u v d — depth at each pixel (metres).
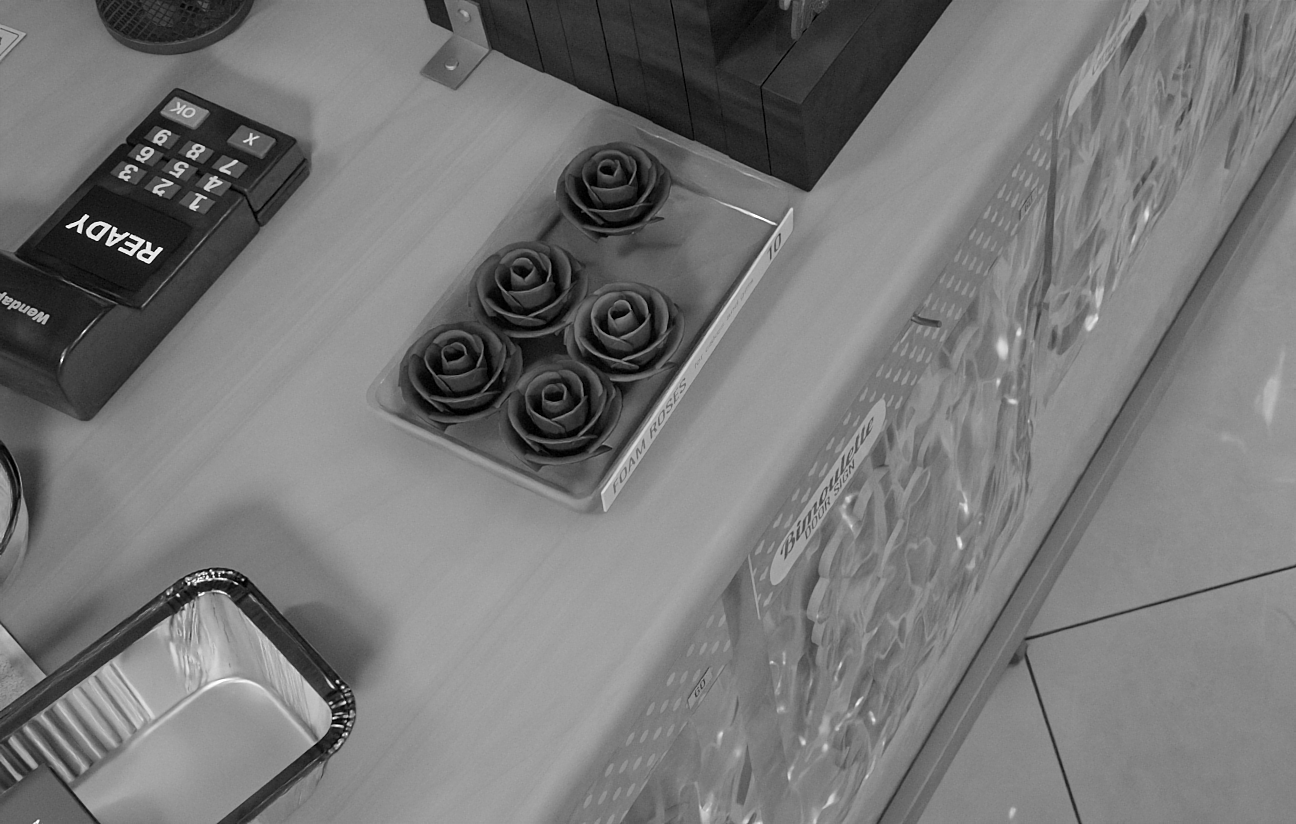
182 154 1.174
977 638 1.887
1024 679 2.014
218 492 1.100
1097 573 2.077
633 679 1.051
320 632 1.058
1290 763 1.974
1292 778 1.967
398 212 1.200
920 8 1.252
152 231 1.145
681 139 1.233
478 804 1.011
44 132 1.226
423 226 1.195
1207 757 1.976
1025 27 1.286
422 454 1.114
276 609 0.997
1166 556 2.089
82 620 1.060
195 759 1.018
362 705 1.037
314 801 1.011
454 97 1.246
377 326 1.157
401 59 1.261
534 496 1.101
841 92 1.194
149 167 1.170
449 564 1.079
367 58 1.261
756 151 1.206
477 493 1.102
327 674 0.980
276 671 1.013
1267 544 2.099
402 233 1.192
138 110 1.236
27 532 1.043
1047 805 1.947
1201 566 2.084
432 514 1.094
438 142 1.228
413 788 1.015
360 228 1.193
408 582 1.073
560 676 1.047
